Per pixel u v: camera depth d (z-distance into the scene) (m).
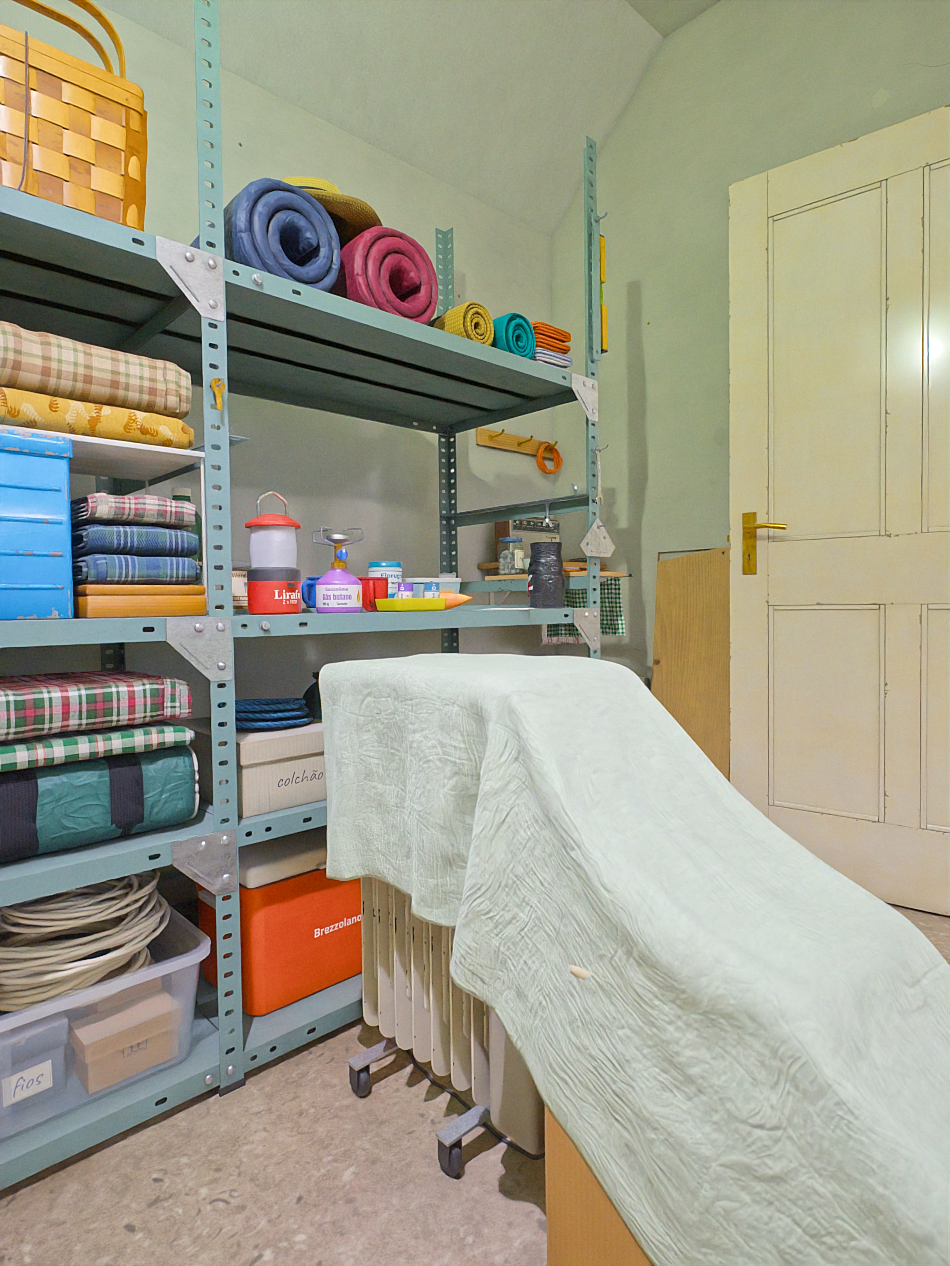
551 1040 0.785
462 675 0.924
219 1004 1.190
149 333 1.429
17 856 1.036
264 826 1.243
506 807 0.849
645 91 2.525
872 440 1.891
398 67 2.138
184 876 1.893
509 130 2.446
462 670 0.947
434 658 1.164
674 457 2.485
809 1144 0.584
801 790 2.027
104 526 1.132
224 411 1.183
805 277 1.978
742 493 2.094
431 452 2.450
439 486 2.279
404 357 1.658
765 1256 0.607
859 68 2.021
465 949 0.853
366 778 1.079
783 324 2.017
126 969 1.276
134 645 1.800
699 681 2.382
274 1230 0.936
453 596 1.657
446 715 0.929
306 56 2.007
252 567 1.304
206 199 1.158
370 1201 0.980
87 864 1.053
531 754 0.827
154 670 1.834
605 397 2.689
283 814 1.274
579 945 0.762
